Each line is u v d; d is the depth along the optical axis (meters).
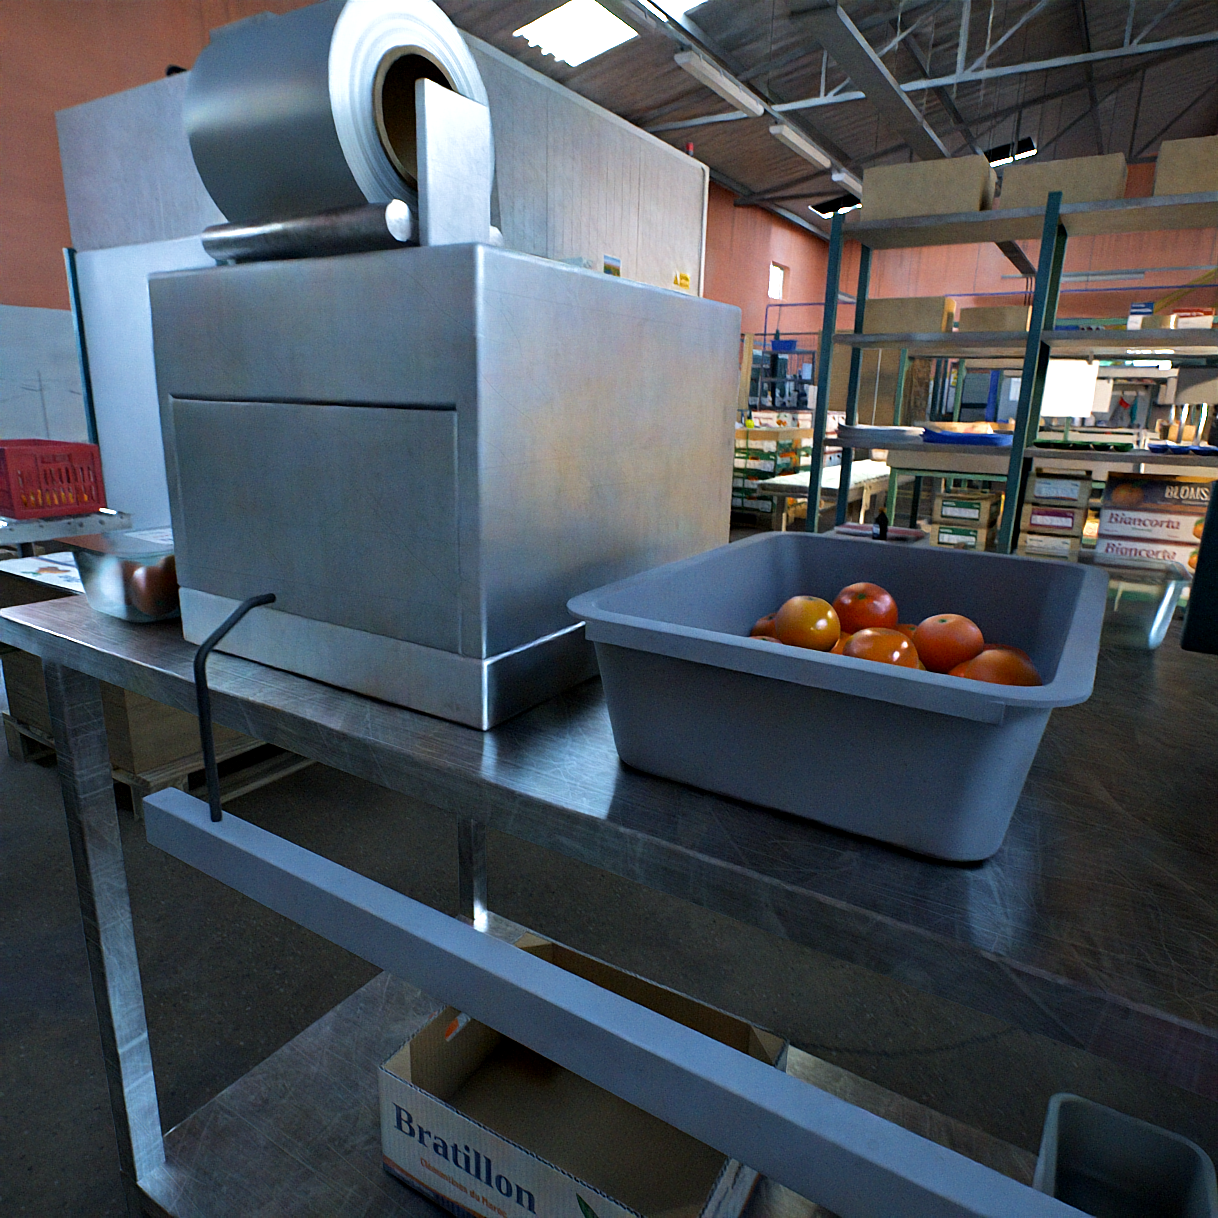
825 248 18.849
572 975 0.460
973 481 11.358
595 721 0.560
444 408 0.500
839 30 4.551
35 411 5.820
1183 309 2.806
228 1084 1.348
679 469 0.711
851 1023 1.512
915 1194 0.346
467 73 0.564
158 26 6.116
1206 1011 0.305
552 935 1.736
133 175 5.305
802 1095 0.385
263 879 0.572
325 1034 1.196
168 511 3.887
